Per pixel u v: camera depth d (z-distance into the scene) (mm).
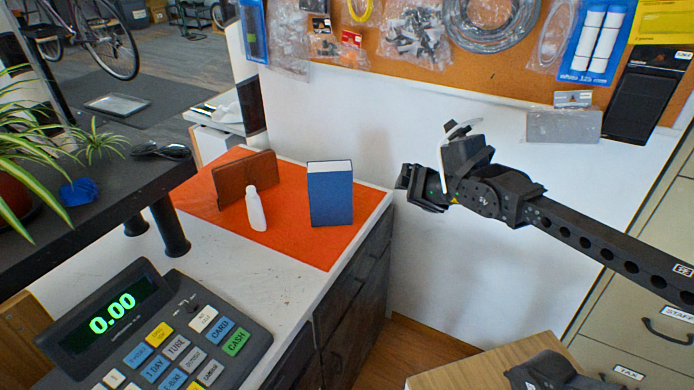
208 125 1557
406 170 701
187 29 5608
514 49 849
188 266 910
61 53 3368
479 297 1343
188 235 996
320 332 889
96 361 628
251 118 1349
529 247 1130
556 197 1005
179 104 3477
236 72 1259
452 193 643
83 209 695
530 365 599
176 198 1120
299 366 839
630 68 736
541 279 1173
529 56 842
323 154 1326
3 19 1948
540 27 803
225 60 4486
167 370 648
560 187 985
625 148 863
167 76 4063
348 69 1074
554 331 1263
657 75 722
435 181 675
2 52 1996
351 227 1020
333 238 986
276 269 903
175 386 629
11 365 612
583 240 483
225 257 934
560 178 972
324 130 1263
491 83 912
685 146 823
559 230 486
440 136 1070
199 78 4017
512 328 1349
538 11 727
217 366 665
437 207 711
